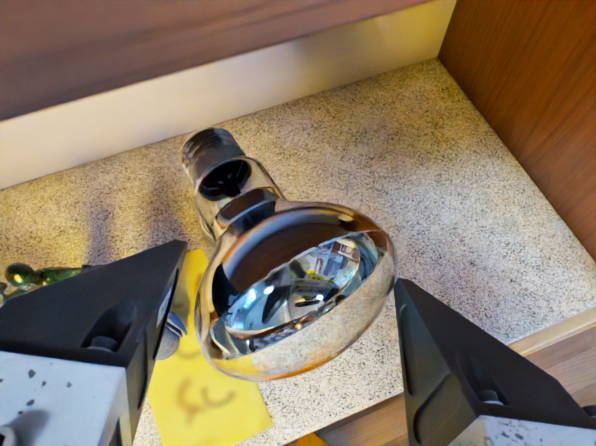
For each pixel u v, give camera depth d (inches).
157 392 16.62
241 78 20.84
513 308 18.16
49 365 3.22
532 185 20.91
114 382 3.23
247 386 16.65
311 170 21.35
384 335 17.67
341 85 23.95
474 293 18.47
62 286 4.23
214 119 22.46
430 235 19.72
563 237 19.65
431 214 20.21
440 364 4.52
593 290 18.51
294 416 16.31
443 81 24.00
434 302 5.63
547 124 19.08
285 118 22.85
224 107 22.01
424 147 21.96
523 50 18.95
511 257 19.21
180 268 5.57
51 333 3.59
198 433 15.99
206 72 19.77
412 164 21.49
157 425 16.15
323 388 16.75
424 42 23.57
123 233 19.81
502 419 3.71
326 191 20.80
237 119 22.82
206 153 7.03
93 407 3.07
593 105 16.67
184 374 16.94
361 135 22.32
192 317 17.96
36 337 3.51
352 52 22.17
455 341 4.84
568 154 18.56
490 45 20.72
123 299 4.24
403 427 46.97
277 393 16.68
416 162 21.54
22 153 19.68
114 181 21.09
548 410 4.04
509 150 21.94
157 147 22.01
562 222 20.00
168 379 16.85
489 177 21.13
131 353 3.57
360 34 21.35
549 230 19.81
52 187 20.95
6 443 2.67
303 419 16.26
